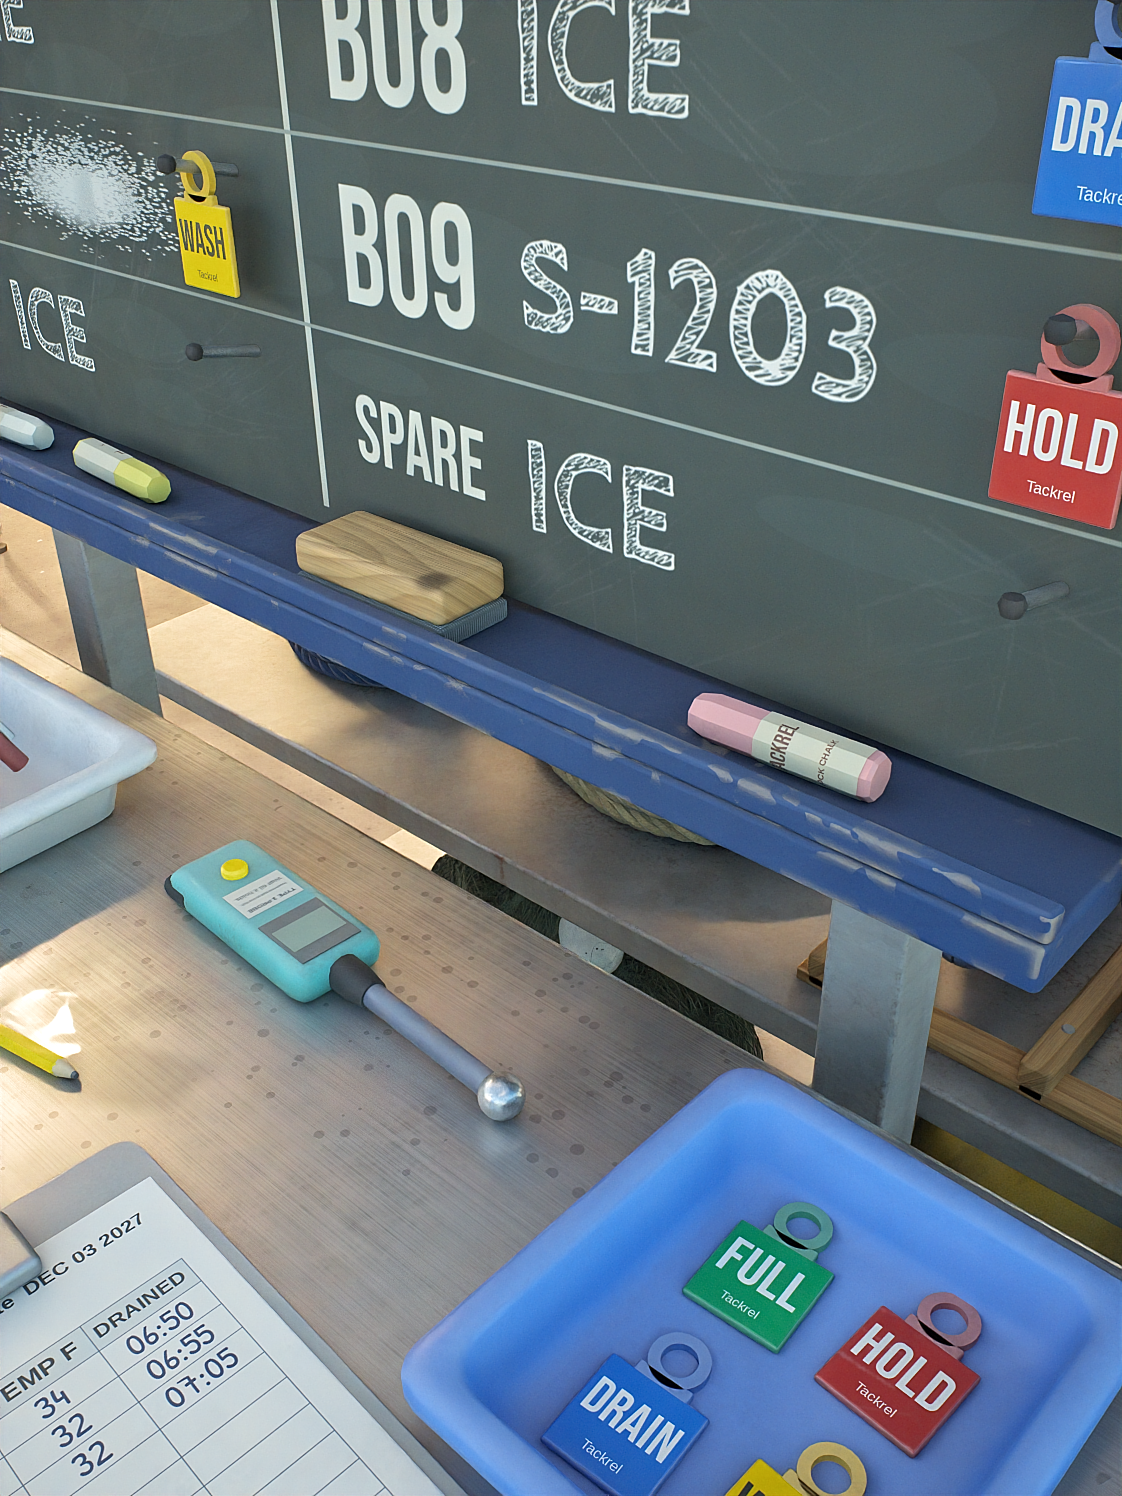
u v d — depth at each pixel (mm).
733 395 592
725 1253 595
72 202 869
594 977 756
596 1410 536
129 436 936
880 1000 708
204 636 1580
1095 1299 537
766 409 584
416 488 757
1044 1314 554
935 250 507
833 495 578
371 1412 541
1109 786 546
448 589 691
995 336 504
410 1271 600
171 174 792
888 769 584
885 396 544
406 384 729
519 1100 661
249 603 775
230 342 818
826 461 574
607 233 603
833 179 522
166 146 785
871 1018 718
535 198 622
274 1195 635
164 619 3090
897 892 541
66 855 857
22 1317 577
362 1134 665
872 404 549
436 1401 505
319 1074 698
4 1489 516
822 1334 566
